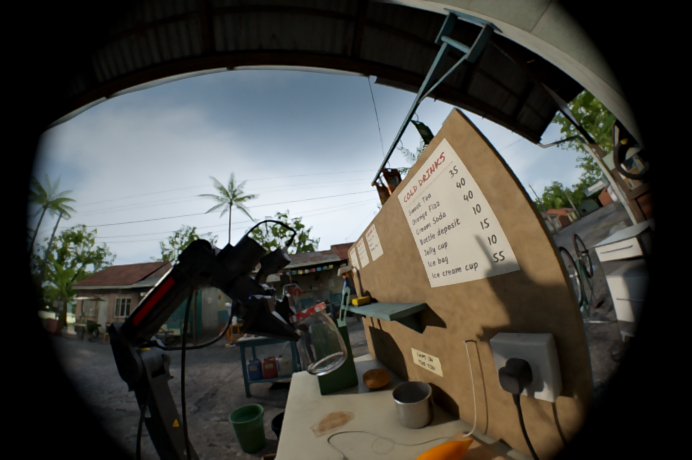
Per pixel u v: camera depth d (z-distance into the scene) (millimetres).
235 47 718
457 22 763
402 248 451
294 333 219
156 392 154
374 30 802
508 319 181
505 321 185
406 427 262
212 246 277
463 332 260
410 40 870
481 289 229
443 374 300
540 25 93
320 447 243
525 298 160
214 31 597
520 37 149
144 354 172
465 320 258
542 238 141
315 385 553
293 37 765
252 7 550
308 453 226
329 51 871
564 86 1024
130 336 172
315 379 605
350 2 654
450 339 290
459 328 270
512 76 1097
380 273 603
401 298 474
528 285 157
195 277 252
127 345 155
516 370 122
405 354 460
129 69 509
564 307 111
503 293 192
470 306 249
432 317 346
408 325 386
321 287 7881
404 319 391
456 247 276
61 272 3748
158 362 189
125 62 466
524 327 156
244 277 267
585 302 815
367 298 666
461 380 250
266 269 267
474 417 200
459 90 1225
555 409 83
